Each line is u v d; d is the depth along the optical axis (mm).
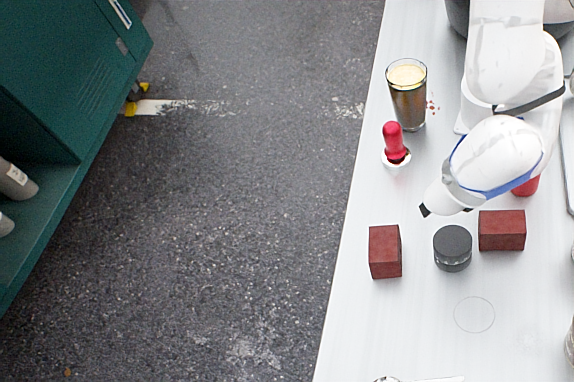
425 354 763
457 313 795
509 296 805
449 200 648
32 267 1750
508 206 895
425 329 784
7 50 1673
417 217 894
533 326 777
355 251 865
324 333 790
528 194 898
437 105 1032
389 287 825
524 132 578
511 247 839
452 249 796
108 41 2047
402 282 829
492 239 820
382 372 752
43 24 1789
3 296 1662
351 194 929
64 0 1872
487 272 830
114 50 2077
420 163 957
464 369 748
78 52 1907
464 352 761
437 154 966
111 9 2074
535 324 778
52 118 1796
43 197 1859
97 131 1990
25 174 1846
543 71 562
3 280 1685
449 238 807
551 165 937
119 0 2118
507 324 781
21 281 1715
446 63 1095
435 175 941
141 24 2239
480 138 576
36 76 1748
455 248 796
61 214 1856
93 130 1971
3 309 1664
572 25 1088
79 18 1922
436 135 991
